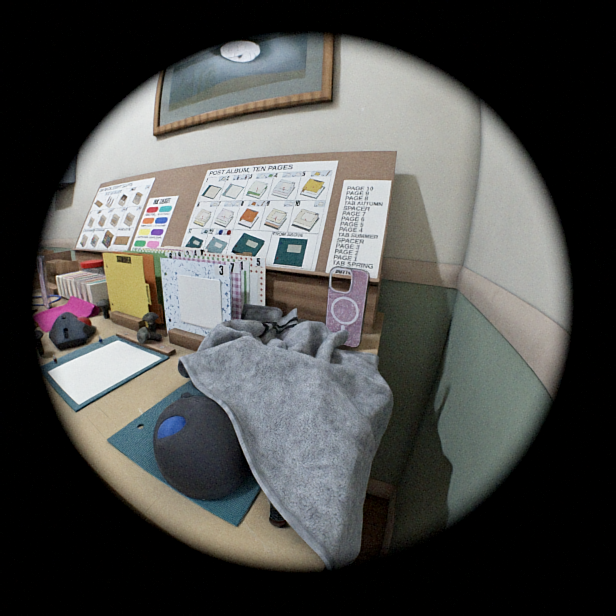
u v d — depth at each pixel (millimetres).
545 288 227
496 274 372
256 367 289
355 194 533
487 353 362
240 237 607
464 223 549
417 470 625
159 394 299
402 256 626
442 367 620
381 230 497
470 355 436
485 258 430
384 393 310
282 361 297
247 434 214
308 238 546
